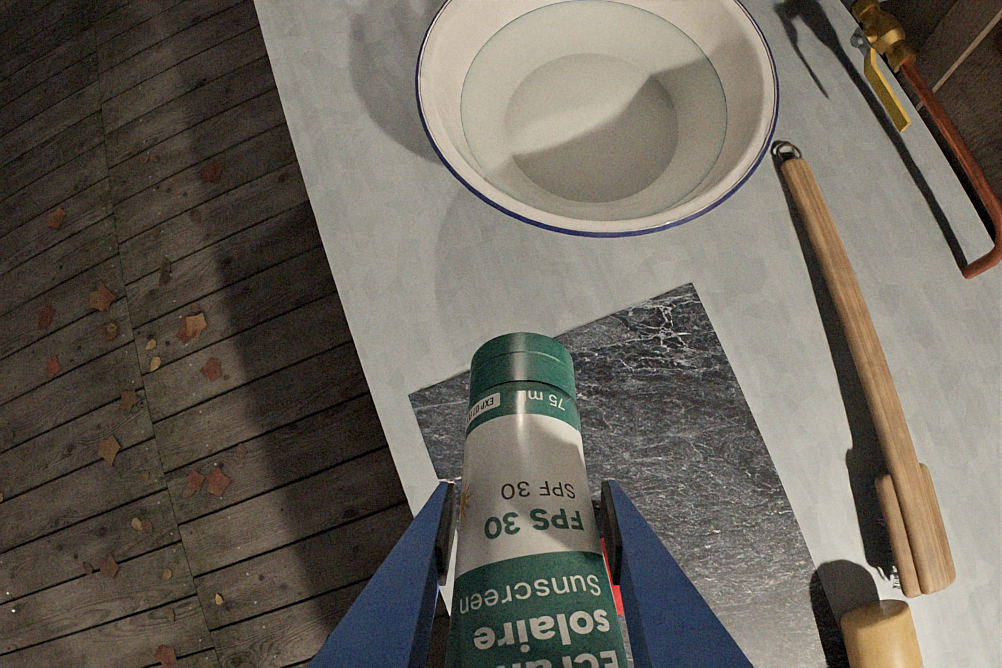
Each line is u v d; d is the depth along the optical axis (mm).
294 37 596
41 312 1614
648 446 478
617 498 173
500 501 179
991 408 459
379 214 541
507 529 174
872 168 514
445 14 468
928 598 431
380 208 542
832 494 458
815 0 559
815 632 435
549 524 171
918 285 488
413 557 150
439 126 446
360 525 1416
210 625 1388
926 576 396
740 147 441
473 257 525
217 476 1466
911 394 469
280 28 600
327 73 581
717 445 474
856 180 513
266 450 1472
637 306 503
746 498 463
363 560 1397
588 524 174
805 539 453
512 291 516
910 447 426
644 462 476
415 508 484
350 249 536
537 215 423
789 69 543
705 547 458
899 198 506
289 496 1443
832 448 466
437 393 501
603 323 502
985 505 442
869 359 449
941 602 429
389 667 115
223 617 1391
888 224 502
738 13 449
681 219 412
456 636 174
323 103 573
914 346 477
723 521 461
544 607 161
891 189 509
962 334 475
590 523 175
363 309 523
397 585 140
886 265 494
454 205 537
